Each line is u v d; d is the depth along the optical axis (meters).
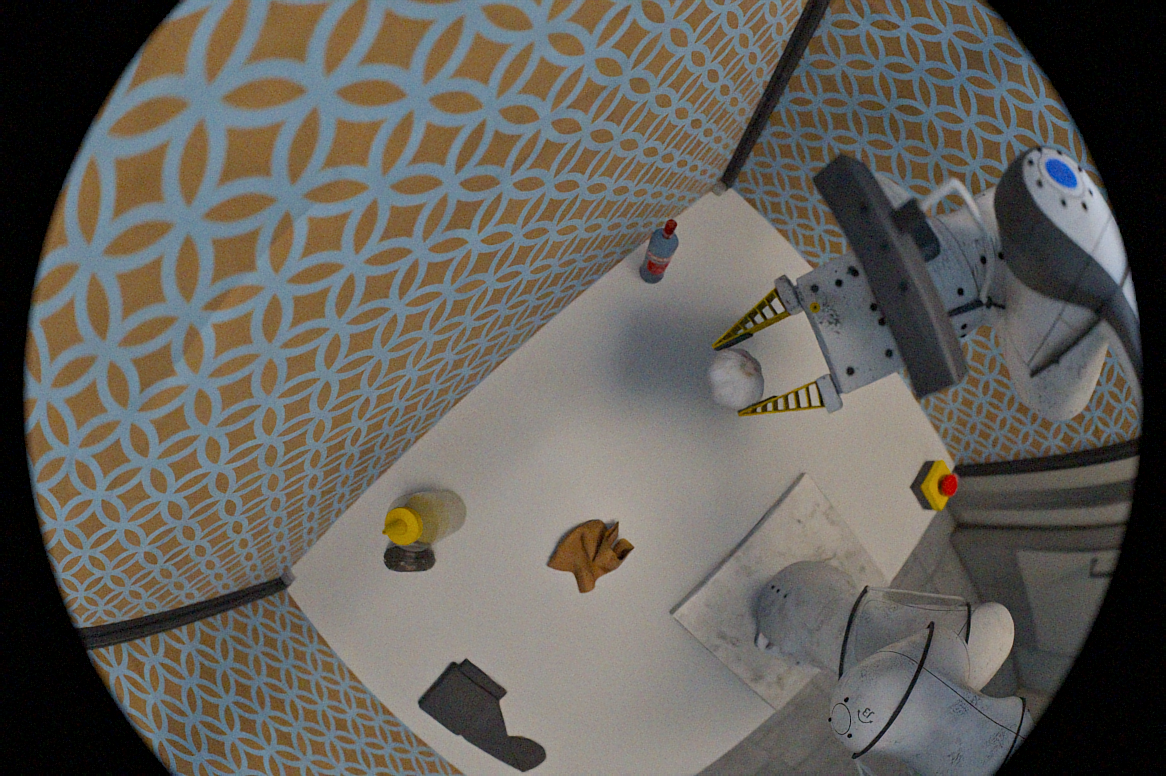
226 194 0.125
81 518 0.110
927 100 0.282
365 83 0.140
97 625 0.132
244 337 0.199
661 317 0.663
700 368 0.652
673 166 0.494
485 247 0.349
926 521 0.618
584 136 0.310
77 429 0.096
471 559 0.595
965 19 0.139
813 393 0.651
